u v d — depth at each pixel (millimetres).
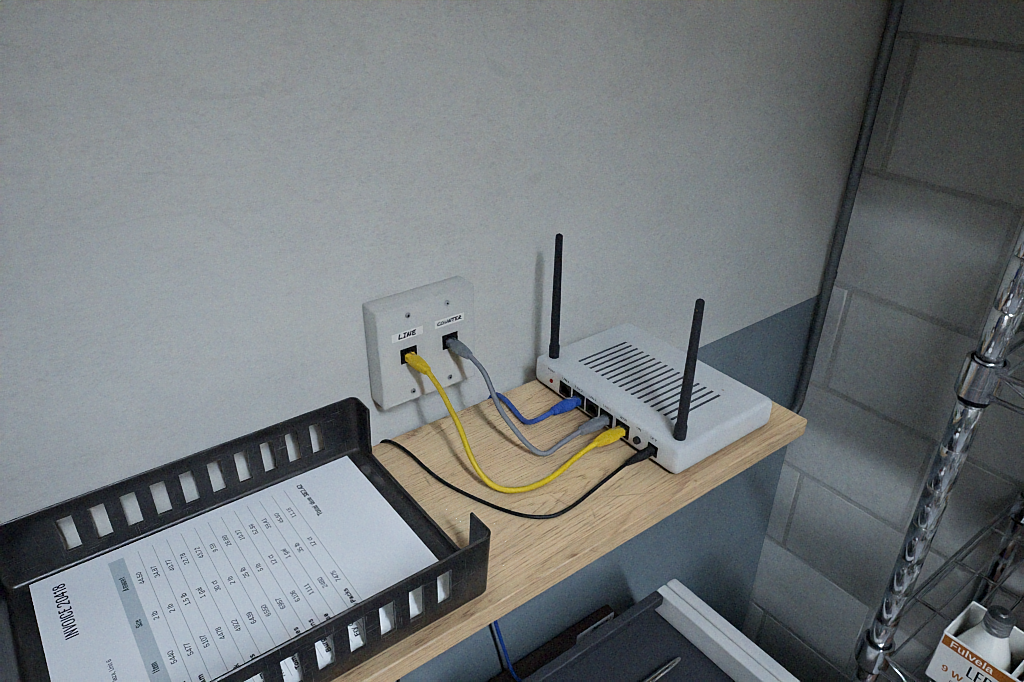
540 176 799
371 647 528
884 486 1329
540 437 769
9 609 563
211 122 574
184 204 586
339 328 723
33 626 555
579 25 748
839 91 1080
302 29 586
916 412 1238
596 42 771
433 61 667
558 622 1216
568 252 874
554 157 800
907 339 1213
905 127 1116
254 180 612
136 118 541
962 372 687
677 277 1025
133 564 609
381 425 807
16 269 534
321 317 705
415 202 716
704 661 970
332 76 616
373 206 690
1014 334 652
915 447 1258
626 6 775
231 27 555
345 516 659
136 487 617
